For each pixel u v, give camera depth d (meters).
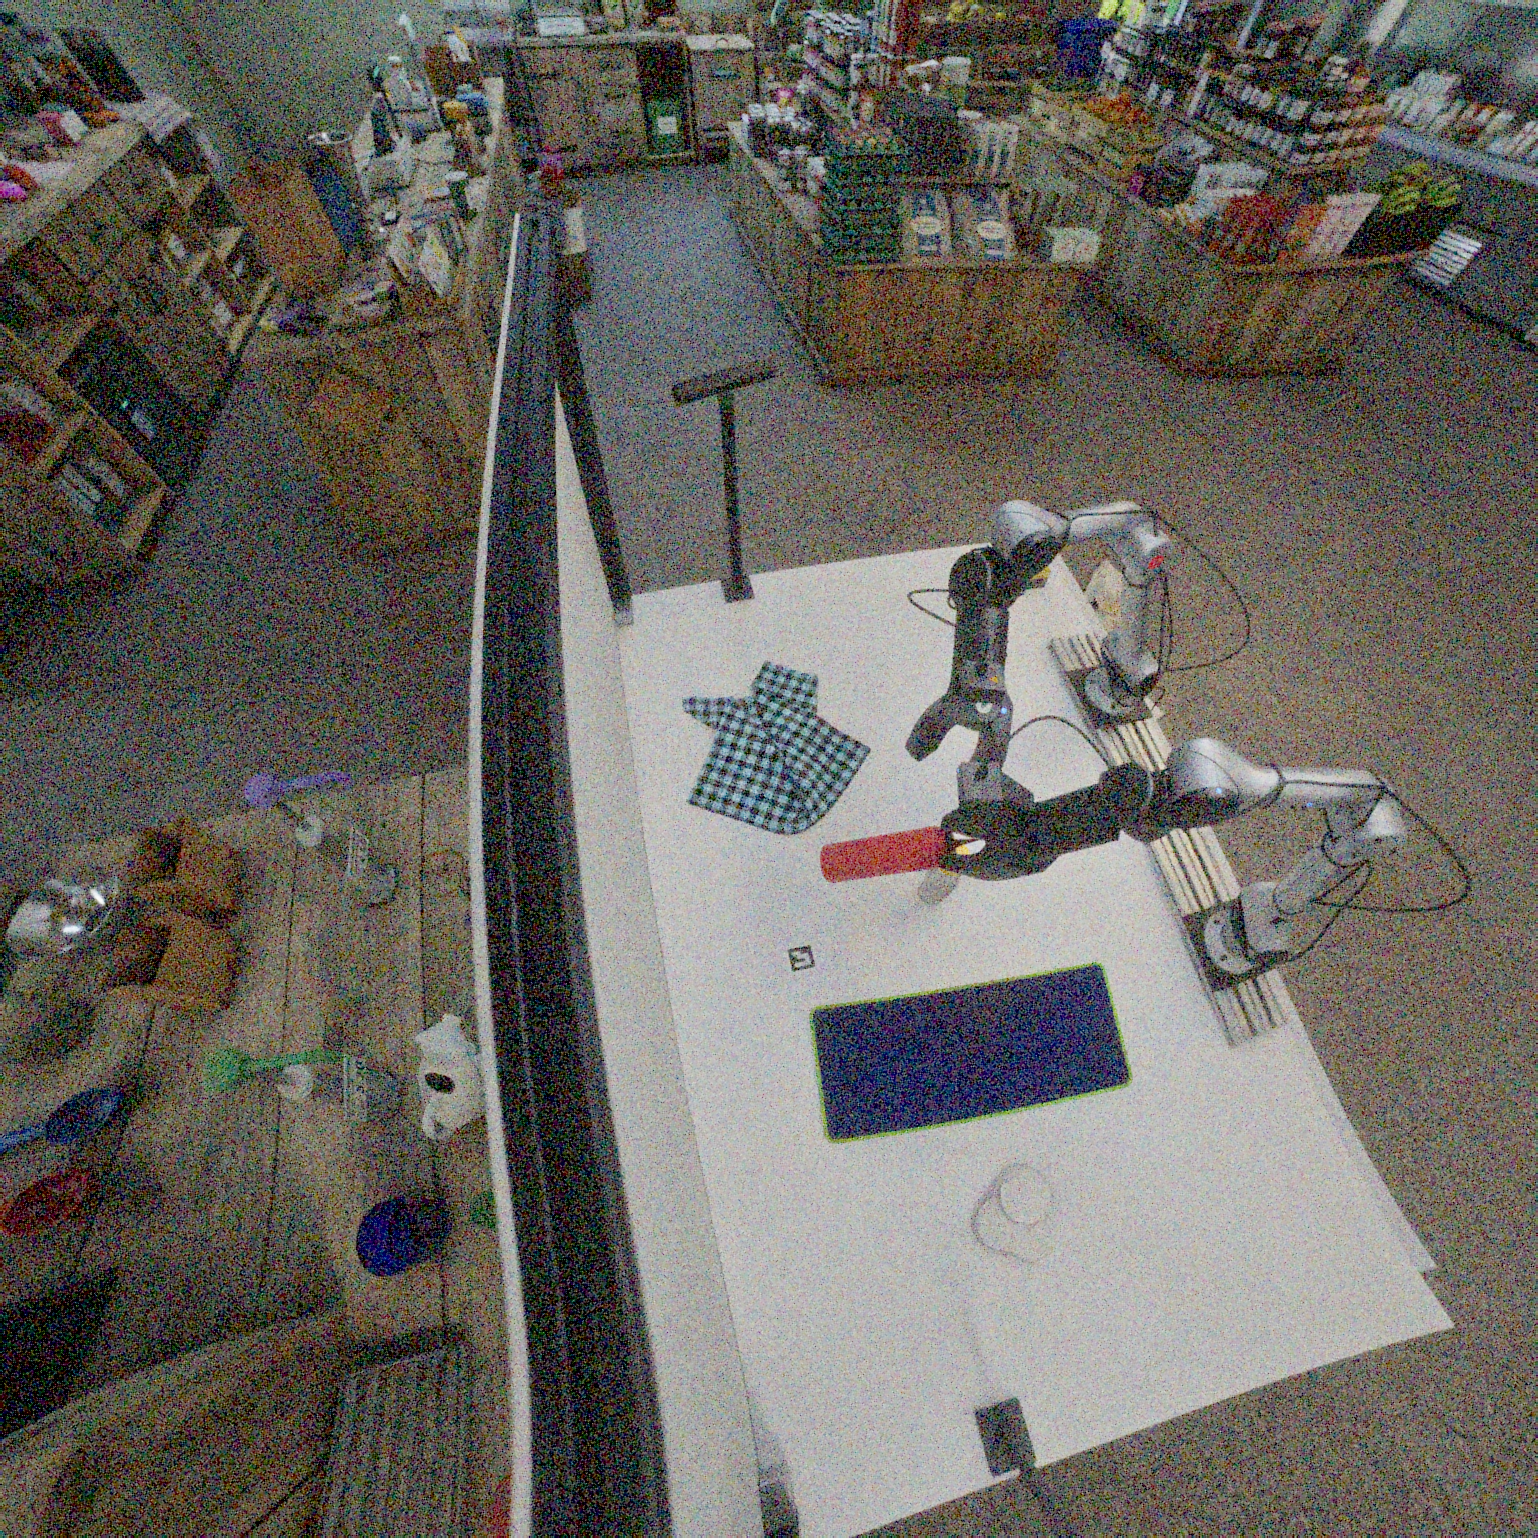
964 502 2.816
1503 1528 1.257
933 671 1.330
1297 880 0.779
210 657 2.400
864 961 1.051
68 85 3.037
